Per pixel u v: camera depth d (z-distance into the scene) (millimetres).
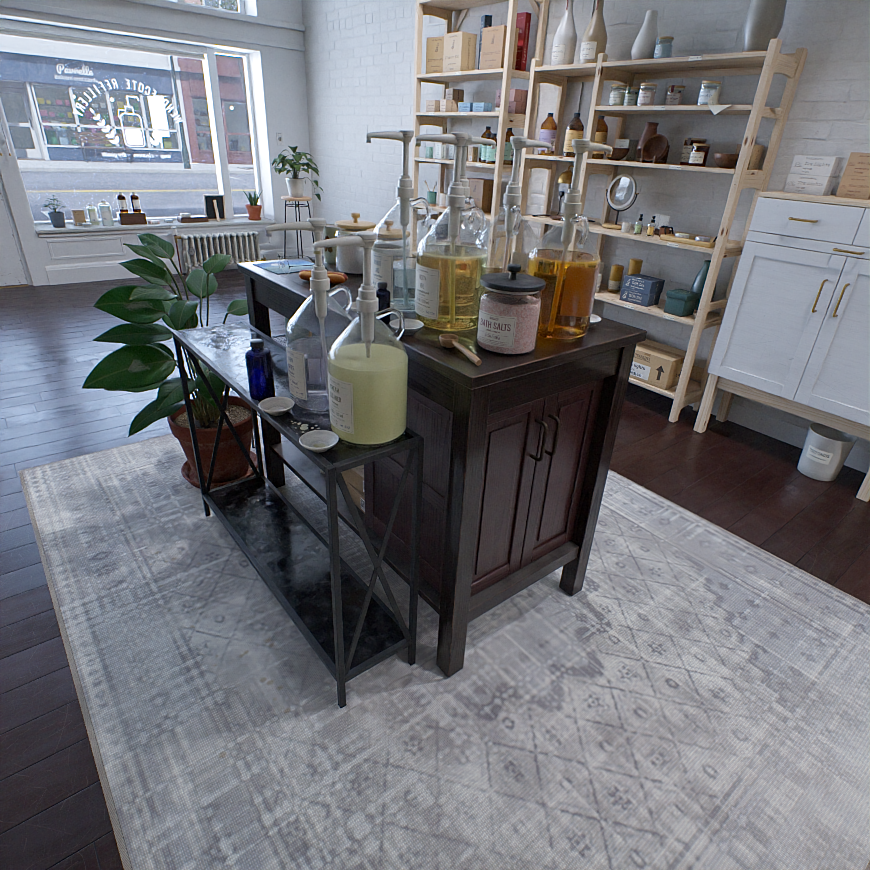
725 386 2779
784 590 1888
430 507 1438
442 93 4070
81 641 1556
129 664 1498
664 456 2689
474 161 3838
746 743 1388
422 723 1390
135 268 1946
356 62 4841
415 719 1399
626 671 1561
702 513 2278
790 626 1744
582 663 1578
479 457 1211
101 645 1548
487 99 3832
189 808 1190
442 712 1420
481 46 3536
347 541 1998
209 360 1557
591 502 1632
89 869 1088
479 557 1448
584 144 1154
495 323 1162
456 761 1310
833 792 1291
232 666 1509
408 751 1325
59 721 1351
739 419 3044
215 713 1386
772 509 2330
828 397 2411
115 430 2638
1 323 3907
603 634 1676
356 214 1765
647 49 2723
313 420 1265
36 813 1170
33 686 1431
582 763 1321
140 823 1159
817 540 2155
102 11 4403
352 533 2039
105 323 4023
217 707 1400
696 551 2050
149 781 1234
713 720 1440
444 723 1393
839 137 2401
